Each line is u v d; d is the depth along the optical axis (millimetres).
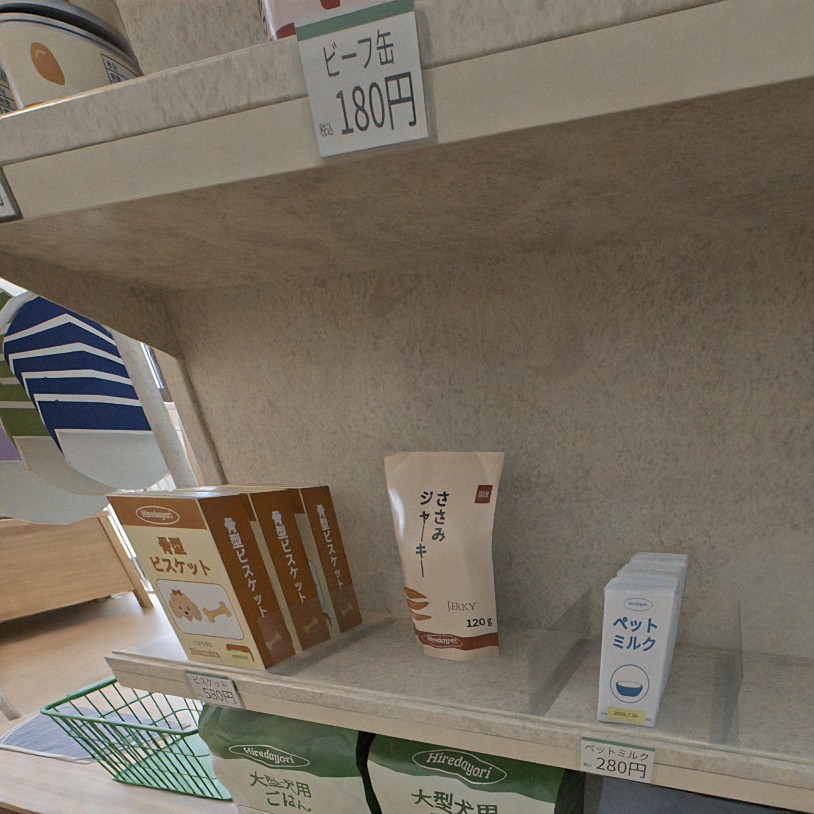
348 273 425
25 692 1485
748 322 364
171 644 521
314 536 489
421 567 436
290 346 474
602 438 436
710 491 434
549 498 480
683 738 354
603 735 358
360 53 195
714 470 424
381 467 515
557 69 183
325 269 415
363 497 541
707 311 367
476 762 485
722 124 226
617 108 184
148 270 418
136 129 234
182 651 504
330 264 403
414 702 404
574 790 535
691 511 448
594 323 392
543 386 428
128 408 609
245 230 340
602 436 435
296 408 507
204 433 550
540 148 245
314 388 490
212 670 461
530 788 465
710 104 213
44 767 966
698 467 426
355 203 301
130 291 460
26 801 874
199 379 522
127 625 2034
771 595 467
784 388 379
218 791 859
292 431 523
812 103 212
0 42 249
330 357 468
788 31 163
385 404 477
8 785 915
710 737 355
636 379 404
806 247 334
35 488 683
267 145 222
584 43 177
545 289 390
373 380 468
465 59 189
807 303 349
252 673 448
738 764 332
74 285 422
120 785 915
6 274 383
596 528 482
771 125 227
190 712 1053
